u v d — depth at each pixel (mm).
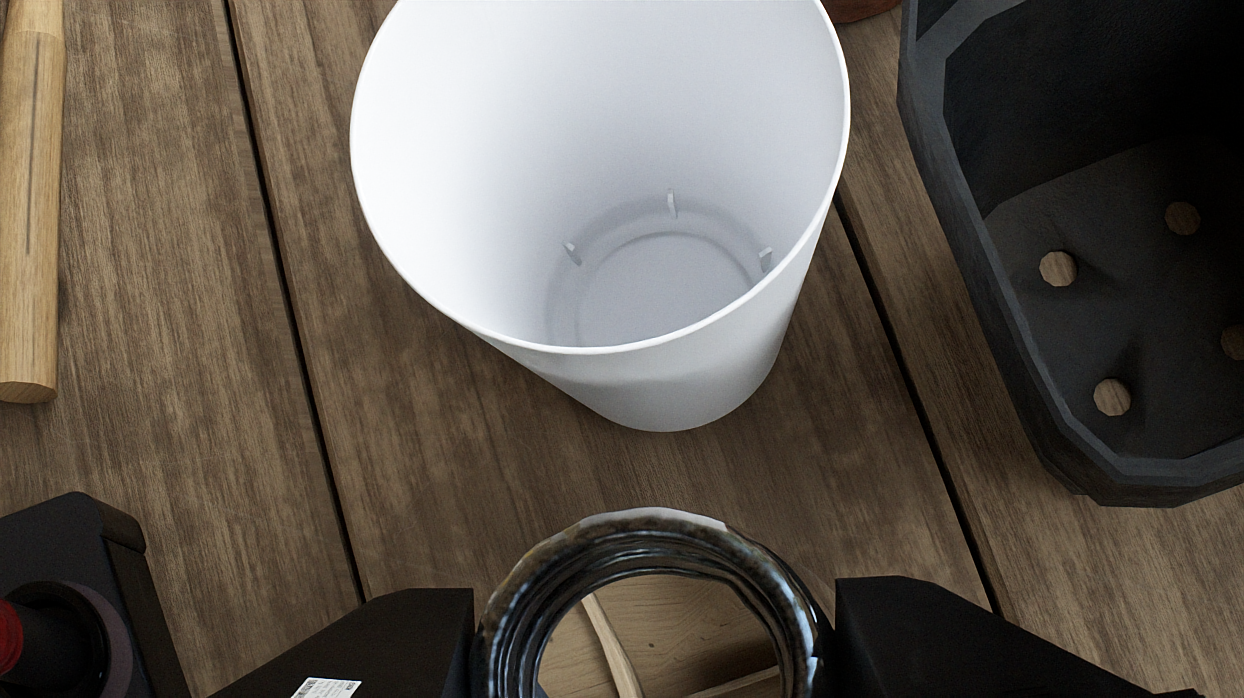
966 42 260
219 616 299
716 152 302
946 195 231
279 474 313
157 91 364
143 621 285
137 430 322
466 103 268
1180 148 317
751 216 312
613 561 227
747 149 292
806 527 293
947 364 305
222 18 374
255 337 330
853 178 328
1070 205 315
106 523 291
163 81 366
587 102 291
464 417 315
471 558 299
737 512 297
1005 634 196
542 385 316
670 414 278
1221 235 306
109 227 348
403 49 246
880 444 299
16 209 334
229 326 332
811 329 313
